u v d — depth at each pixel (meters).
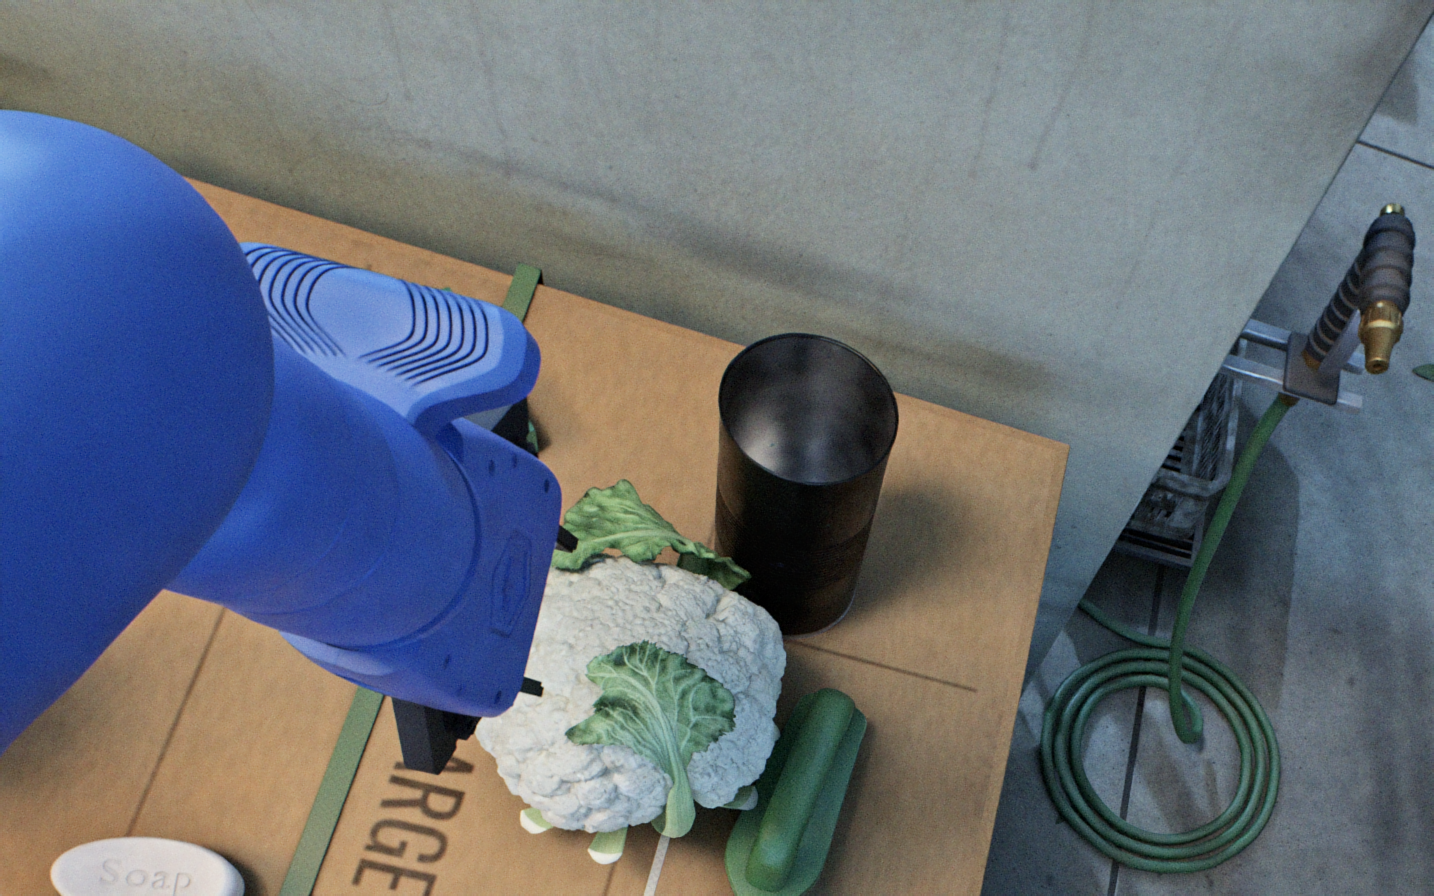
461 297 0.389
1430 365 2.186
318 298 0.380
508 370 0.387
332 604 0.360
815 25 0.808
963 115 0.852
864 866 0.891
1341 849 1.899
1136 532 1.960
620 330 0.958
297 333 0.383
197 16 0.875
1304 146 0.833
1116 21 0.774
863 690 0.926
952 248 0.962
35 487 0.206
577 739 0.706
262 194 1.023
